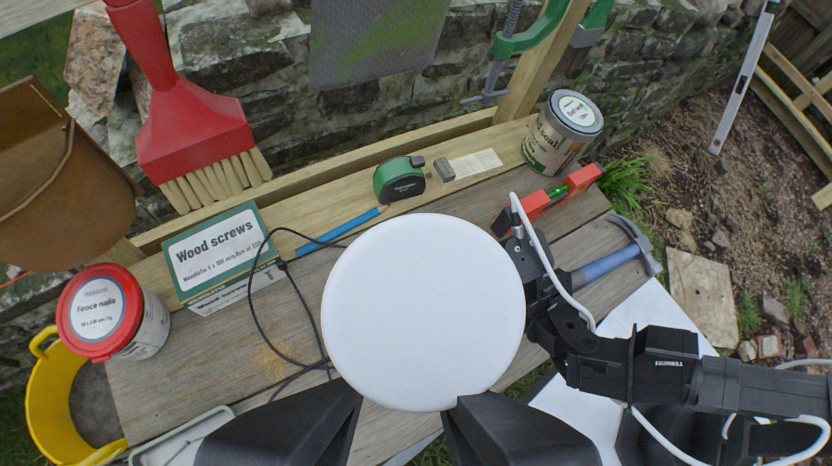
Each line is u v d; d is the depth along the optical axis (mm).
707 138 1939
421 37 304
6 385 739
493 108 742
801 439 279
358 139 825
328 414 85
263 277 450
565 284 423
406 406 99
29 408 499
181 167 284
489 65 821
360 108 718
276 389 422
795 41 2342
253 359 433
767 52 2182
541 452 63
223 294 423
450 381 101
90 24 374
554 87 1014
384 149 649
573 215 612
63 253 264
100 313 327
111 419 612
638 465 488
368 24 266
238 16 521
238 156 324
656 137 1820
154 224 679
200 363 418
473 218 576
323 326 97
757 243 1614
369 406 432
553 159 594
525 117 700
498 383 468
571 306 362
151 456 352
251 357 434
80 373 637
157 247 526
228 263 408
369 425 421
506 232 553
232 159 319
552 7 360
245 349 437
